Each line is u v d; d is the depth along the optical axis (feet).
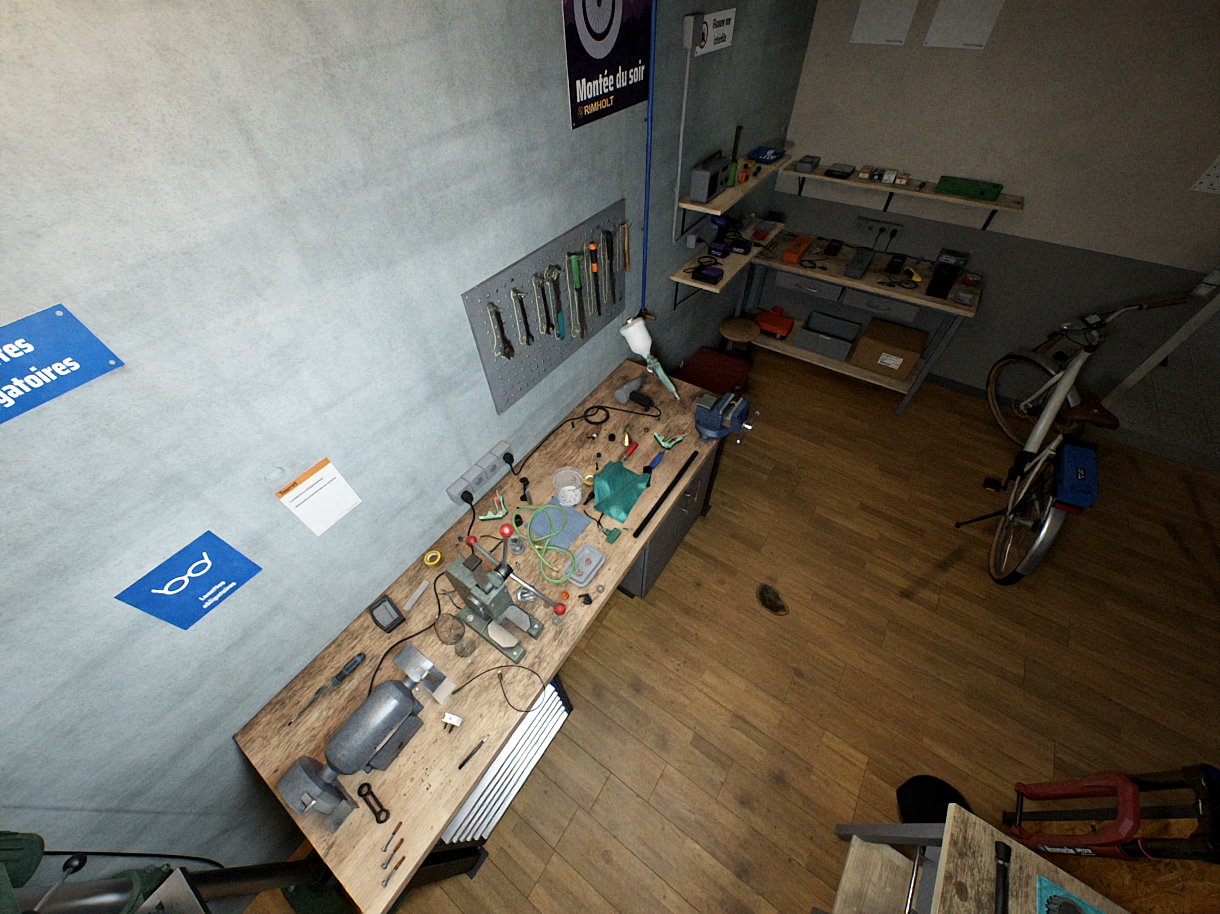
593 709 6.921
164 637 3.348
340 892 5.581
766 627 7.649
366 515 4.511
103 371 2.456
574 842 5.884
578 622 4.871
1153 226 7.688
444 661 4.650
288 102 2.636
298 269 3.065
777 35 7.515
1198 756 6.190
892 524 8.883
